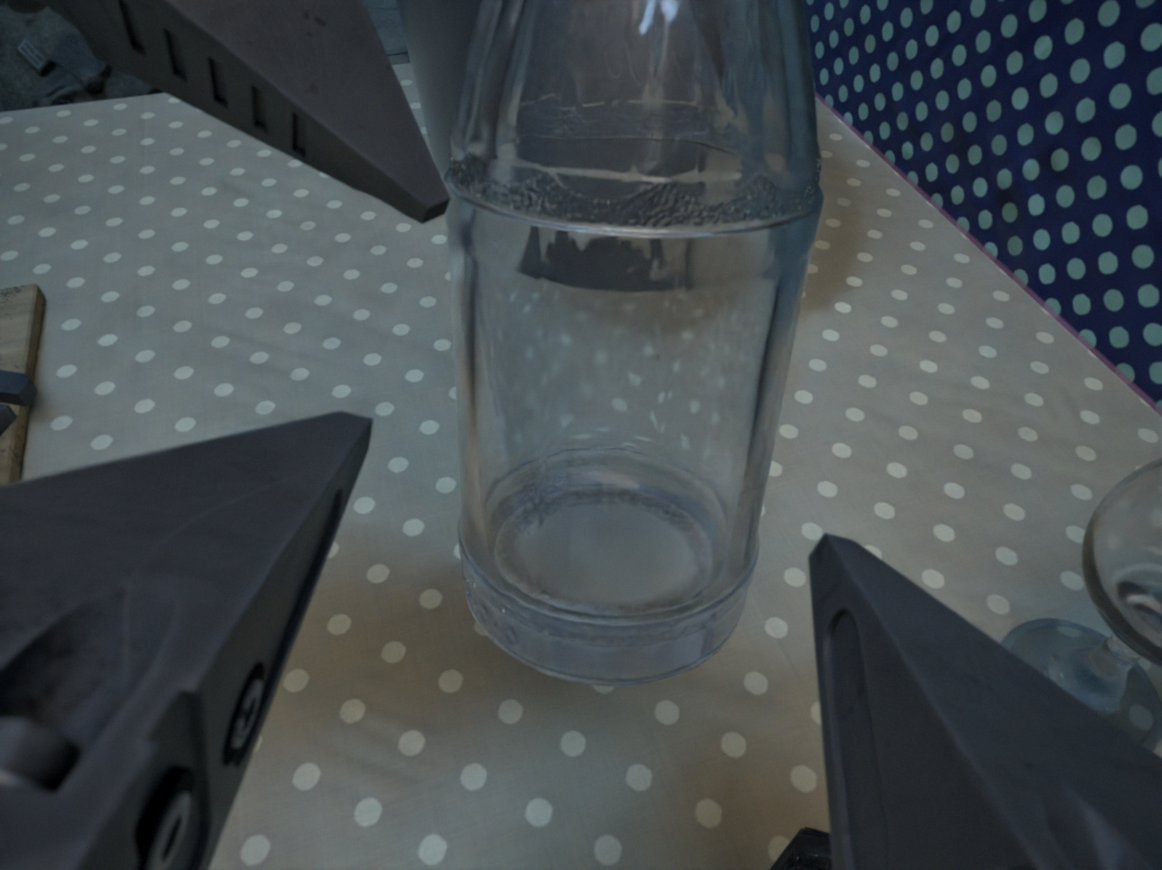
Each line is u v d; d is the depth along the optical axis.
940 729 0.073
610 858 0.332
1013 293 0.576
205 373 0.509
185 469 0.076
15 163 0.660
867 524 0.443
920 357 0.531
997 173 0.578
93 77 1.765
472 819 0.341
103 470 0.072
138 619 0.058
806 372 0.520
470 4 0.454
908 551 0.433
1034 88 0.534
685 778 0.353
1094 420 0.497
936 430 0.490
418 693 0.376
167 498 0.071
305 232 0.608
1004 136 0.565
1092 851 0.065
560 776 0.353
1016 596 0.416
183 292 0.560
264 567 0.066
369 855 0.331
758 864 0.332
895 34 0.644
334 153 0.115
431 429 0.482
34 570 0.058
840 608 0.096
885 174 0.676
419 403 0.496
